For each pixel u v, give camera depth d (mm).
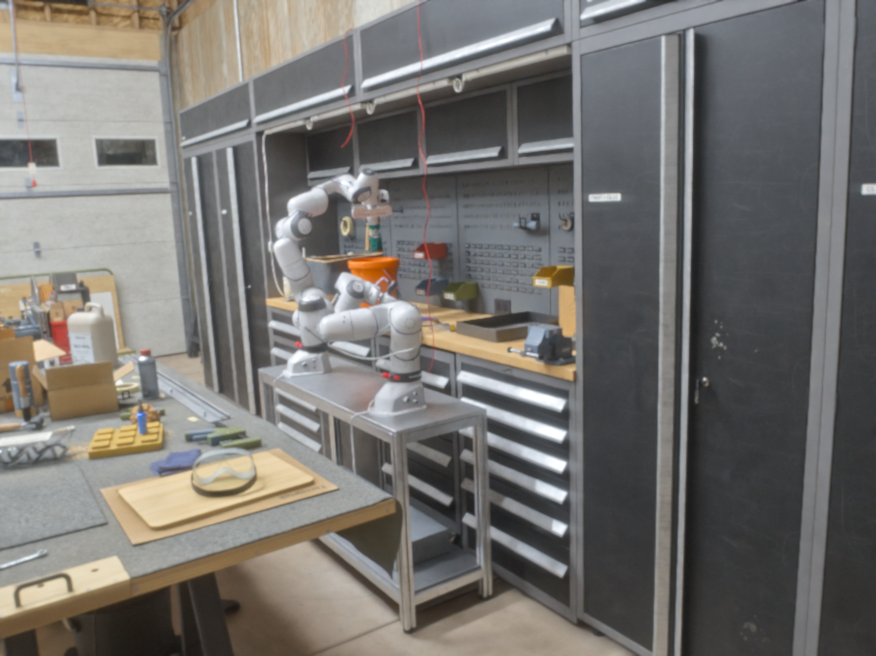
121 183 7239
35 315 4999
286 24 5165
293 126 3952
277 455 2094
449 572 2682
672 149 1914
